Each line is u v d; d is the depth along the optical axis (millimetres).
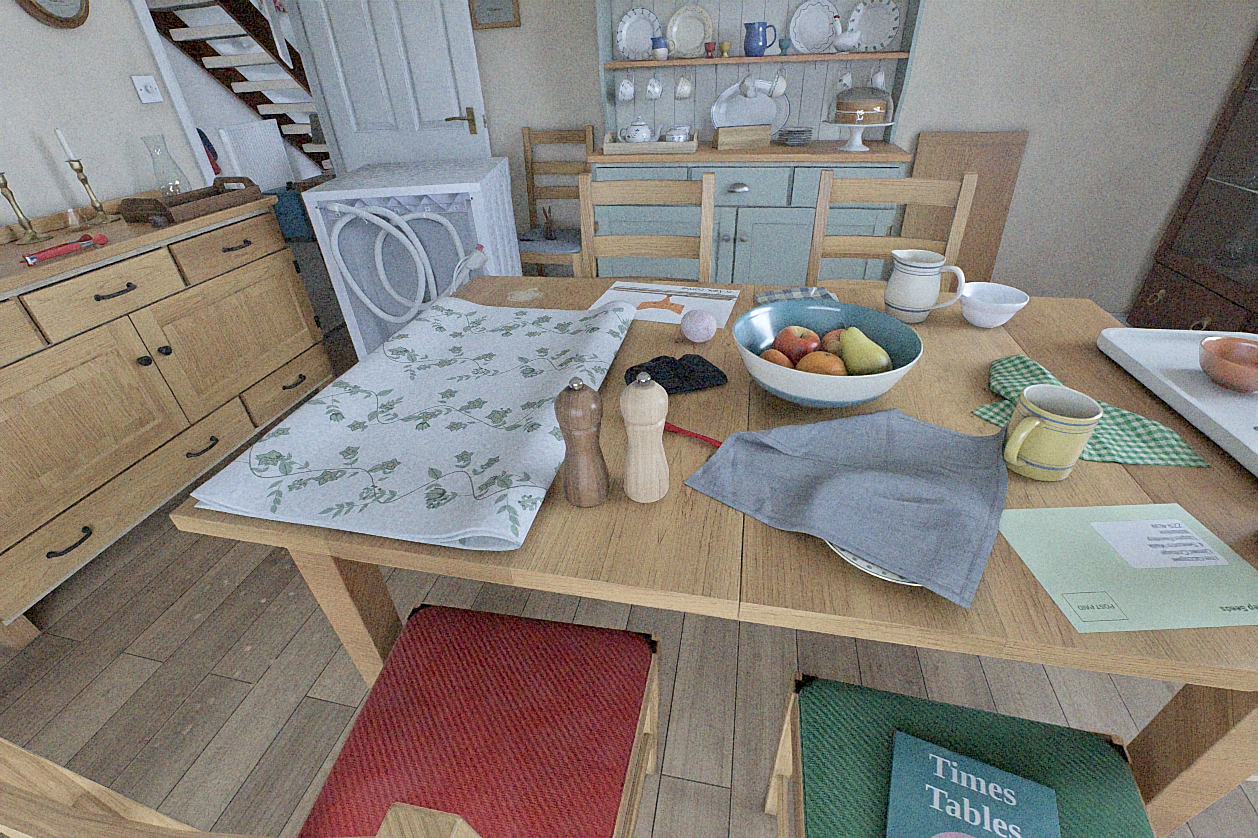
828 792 642
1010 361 844
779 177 2236
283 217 4584
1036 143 2353
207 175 2169
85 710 1217
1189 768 611
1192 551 546
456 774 673
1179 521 582
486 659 805
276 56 4507
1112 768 646
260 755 1128
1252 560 535
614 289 1252
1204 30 2029
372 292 2002
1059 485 642
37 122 1626
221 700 1232
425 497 653
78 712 1213
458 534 593
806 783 662
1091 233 2497
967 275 2599
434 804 645
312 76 2745
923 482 631
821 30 2256
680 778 1067
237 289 1871
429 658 809
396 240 1900
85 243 1426
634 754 715
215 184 1955
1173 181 2317
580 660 798
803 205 2277
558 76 2604
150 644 1362
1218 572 523
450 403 836
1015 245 2595
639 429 590
